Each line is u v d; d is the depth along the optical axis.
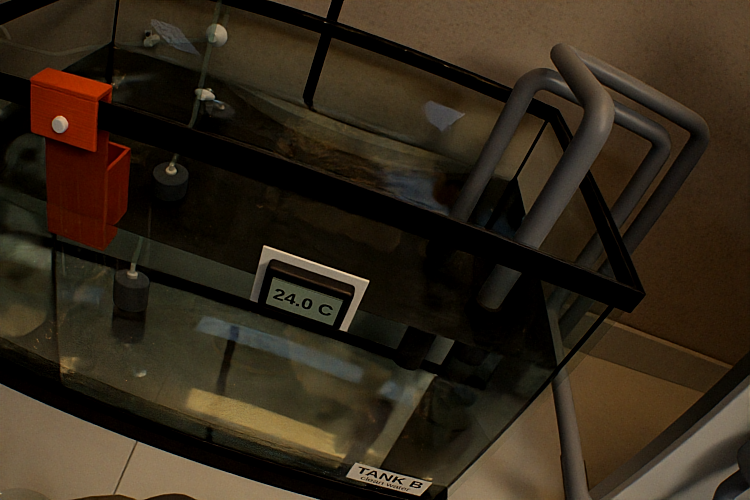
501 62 0.543
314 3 0.528
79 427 0.448
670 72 0.515
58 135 0.274
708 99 0.524
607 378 0.752
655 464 0.427
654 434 0.692
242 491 0.462
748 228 0.618
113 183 0.323
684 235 0.642
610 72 0.430
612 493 0.471
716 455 0.410
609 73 0.430
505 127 0.484
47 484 0.396
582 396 0.705
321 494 0.479
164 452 0.463
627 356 0.772
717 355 0.770
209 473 0.464
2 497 0.370
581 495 0.429
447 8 0.515
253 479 0.471
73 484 0.406
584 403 0.695
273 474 0.479
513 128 0.484
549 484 0.574
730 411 0.370
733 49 0.480
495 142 0.496
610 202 0.630
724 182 0.584
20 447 0.409
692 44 0.489
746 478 0.359
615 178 0.609
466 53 0.543
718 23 0.467
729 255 0.649
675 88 0.525
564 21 0.503
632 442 0.666
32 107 0.263
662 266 0.678
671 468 0.427
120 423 0.462
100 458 0.434
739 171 0.571
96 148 0.279
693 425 0.398
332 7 0.530
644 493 0.458
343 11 0.530
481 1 0.505
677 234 0.643
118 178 0.329
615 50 0.512
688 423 0.422
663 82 0.524
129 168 0.342
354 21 0.536
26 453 0.408
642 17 0.483
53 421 0.441
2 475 0.383
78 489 0.405
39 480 0.395
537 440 0.620
